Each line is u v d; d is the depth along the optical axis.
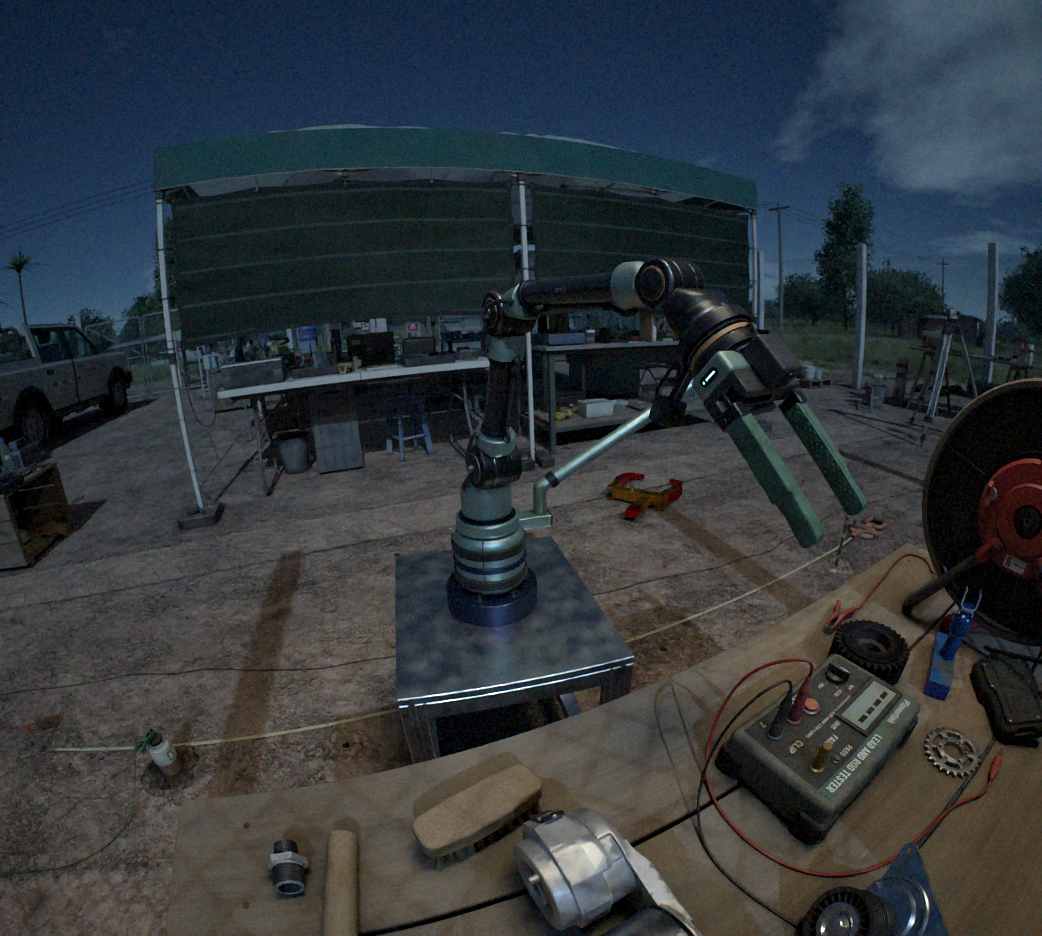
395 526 2.403
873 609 0.554
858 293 5.547
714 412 0.314
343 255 2.556
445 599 0.909
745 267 3.592
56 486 2.264
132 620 1.515
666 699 0.470
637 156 2.958
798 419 0.332
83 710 1.015
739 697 0.454
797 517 0.267
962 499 0.445
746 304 3.685
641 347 3.563
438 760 0.410
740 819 0.309
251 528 2.404
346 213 2.495
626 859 0.239
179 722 1.062
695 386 0.335
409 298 2.758
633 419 0.882
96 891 0.511
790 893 0.228
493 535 0.799
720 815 0.318
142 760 0.900
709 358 0.329
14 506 2.131
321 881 0.273
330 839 0.296
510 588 0.833
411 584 0.966
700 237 3.384
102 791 0.766
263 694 1.222
